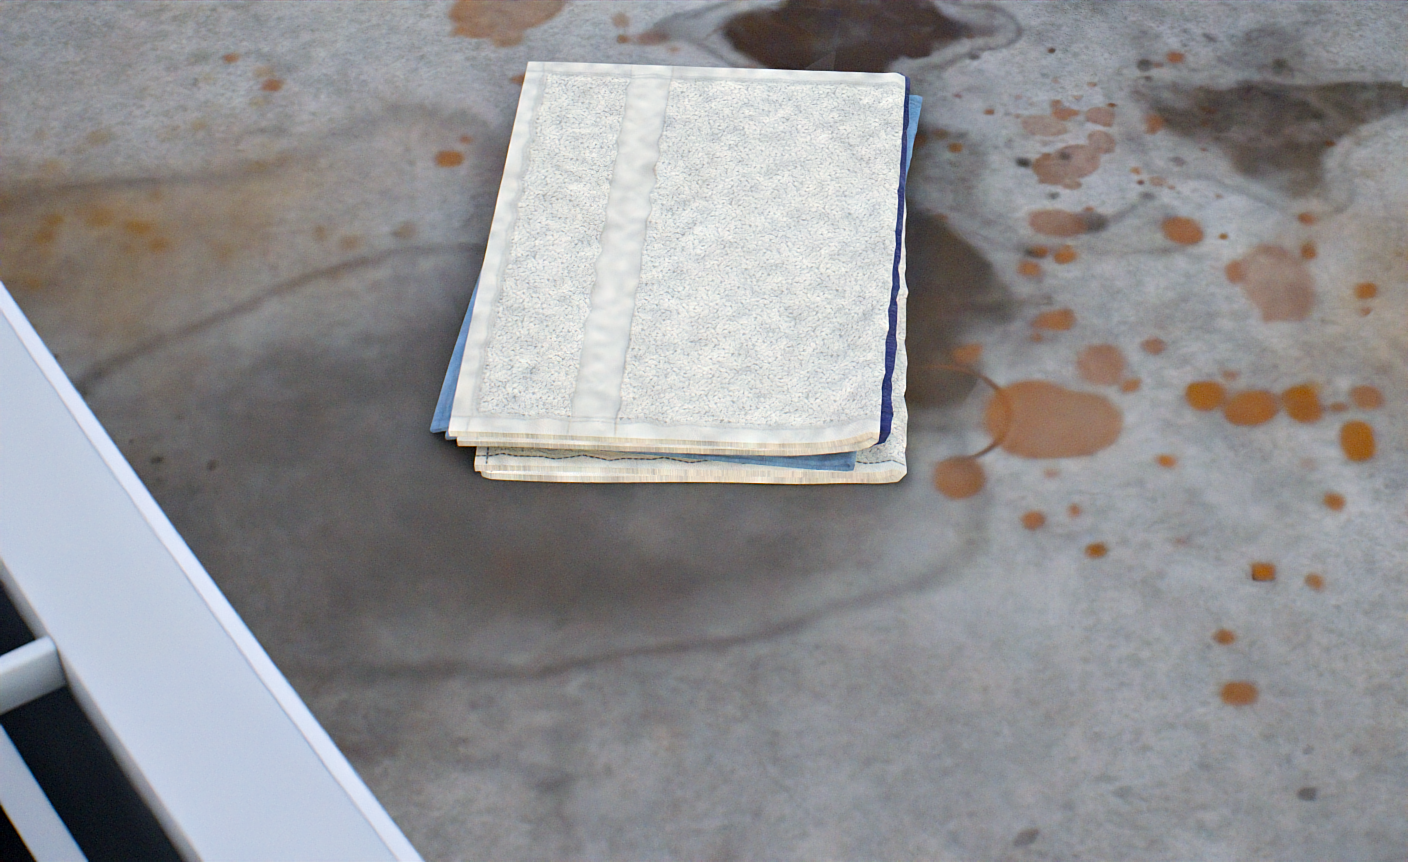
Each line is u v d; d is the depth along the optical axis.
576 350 1.348
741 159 1.460
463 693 1.219
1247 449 1.348
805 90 1.506
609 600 1.265
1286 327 1.414
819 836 1.165
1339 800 1.184
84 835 0.681
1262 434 1.356
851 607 1.266
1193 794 1.186
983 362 1.391
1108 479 1.331
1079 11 1.612
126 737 0.583
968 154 1.513
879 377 1.328
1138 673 1.239
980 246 1.457
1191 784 1.190
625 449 1.308
